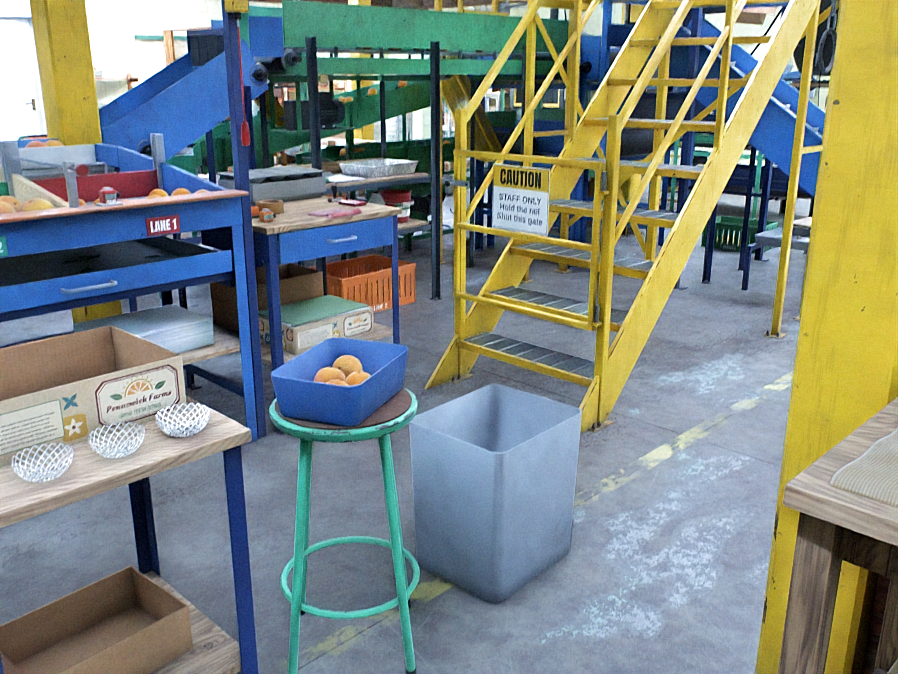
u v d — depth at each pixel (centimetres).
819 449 162.9
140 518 186.9
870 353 152.4
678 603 229.1
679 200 549.0
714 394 378.5
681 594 233.0
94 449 138.6
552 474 234.8
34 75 1072.6
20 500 124.5
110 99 1133.7
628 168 393.0
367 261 547.8
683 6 327.9
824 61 745.6
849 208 149.7
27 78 1069.6
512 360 368.6
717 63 546.4
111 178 320.7
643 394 378.5
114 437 146.1
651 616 223.6
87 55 389.4
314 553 252.9
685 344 448.5
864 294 151.0
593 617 223.2
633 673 202.3
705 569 244.8
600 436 334.6
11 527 267.3
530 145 555.8
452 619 222.3
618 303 528.6
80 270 304.4
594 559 249.8
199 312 508.2
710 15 1038.5
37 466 135.3
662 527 267.5
